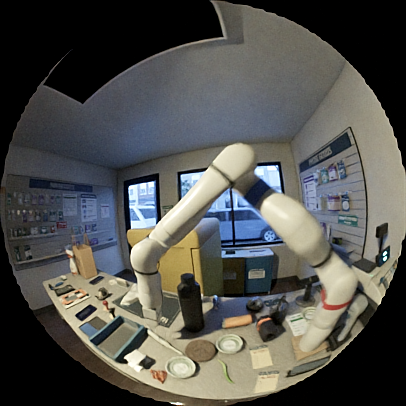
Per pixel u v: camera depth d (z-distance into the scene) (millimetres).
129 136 1430
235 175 260
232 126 1482
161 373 150
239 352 250
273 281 1852
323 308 164
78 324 234
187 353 255
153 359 212
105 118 948
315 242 201
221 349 270
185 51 457
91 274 728
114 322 330
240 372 156
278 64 492
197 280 847
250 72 636
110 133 1239
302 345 166
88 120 862
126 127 1223
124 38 205
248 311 478
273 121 1295
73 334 418
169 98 924
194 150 2196
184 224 279
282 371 102
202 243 927
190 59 532
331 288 166
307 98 761
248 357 218
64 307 282
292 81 621
